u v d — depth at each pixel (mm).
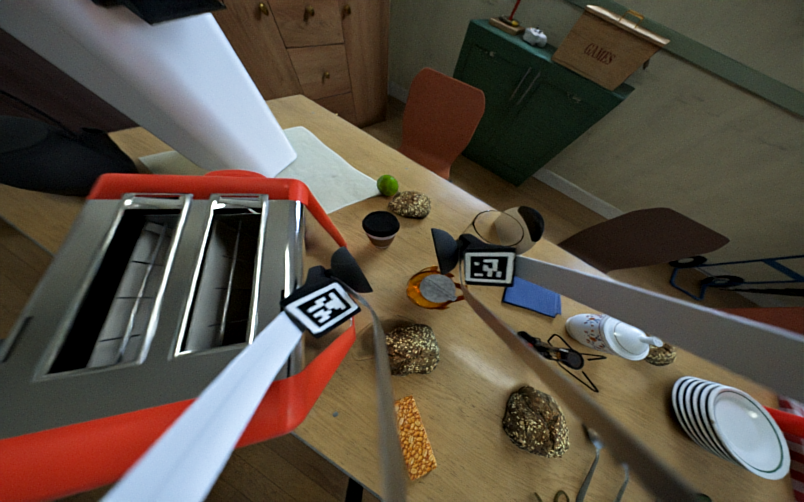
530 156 1350
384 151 478
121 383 84
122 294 109
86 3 144
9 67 521
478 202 467
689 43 850
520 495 245
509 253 60
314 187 385
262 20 750
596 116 994
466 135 777
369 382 264
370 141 484
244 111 271
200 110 229
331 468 693
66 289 94
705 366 393
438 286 289
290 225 133
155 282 126
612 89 911
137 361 88
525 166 1431
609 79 891
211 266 127
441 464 243
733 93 899
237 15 701
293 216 137
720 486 299
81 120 658
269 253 122
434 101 710
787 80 808
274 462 671
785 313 596
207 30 204
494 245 63
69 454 74
